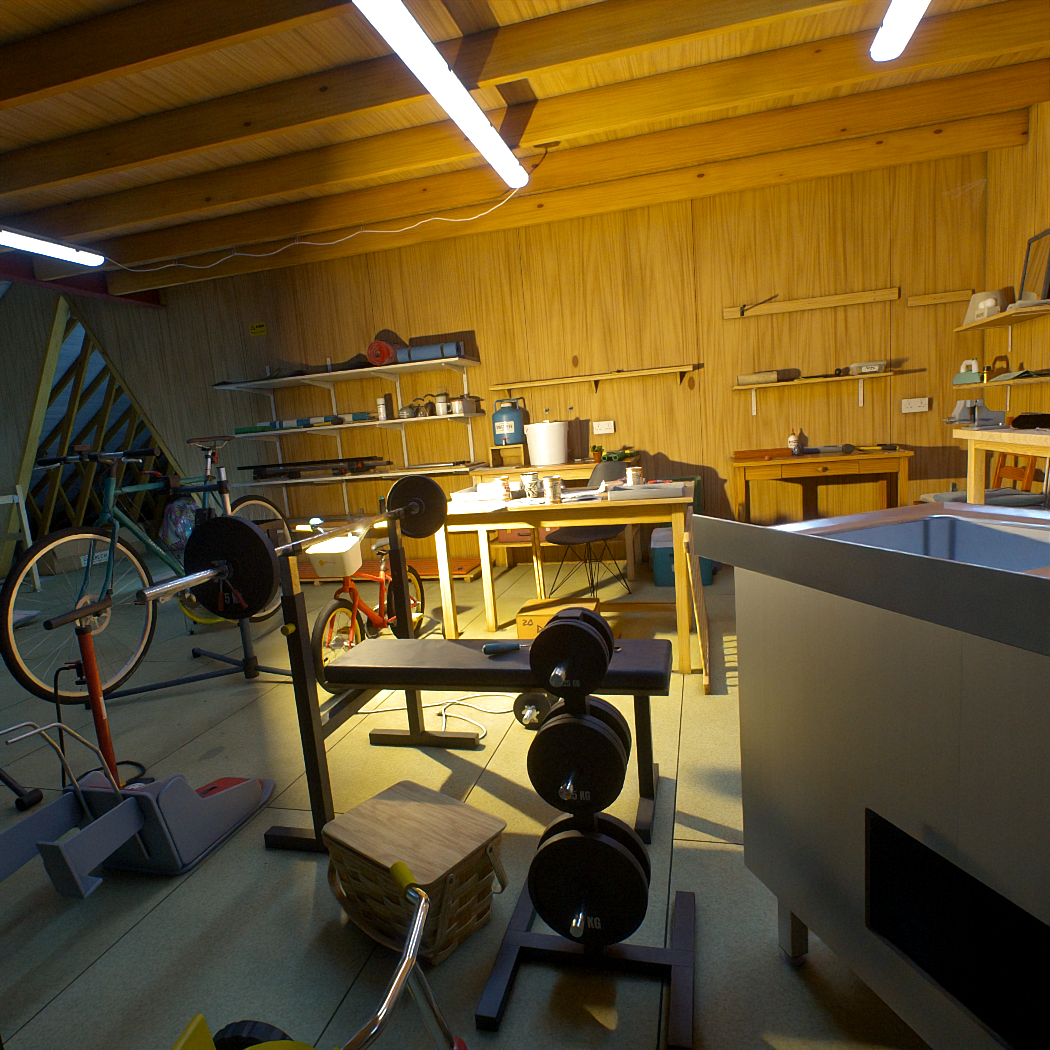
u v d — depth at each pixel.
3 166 3.086
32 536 9.420
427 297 5.094
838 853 1.047
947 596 0.738
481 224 4.354
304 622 1.685
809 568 0.947
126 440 7.488
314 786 1.732
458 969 1.340
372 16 1.916
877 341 4.381
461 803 1.542
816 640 1.036
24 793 2.119
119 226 3.683
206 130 2.801
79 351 6.932
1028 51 2.927
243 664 3.079
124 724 2.739
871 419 4.469
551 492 2.768
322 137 3.203
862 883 1.004
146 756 2.426
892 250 4.272
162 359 5.780
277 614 4.359
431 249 5.023
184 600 3.177
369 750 2.329
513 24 2.429
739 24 2.254
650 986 1.261
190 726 2.664
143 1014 1.292
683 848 1.658
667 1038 1.152
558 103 2.995
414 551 5.484
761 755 1.215
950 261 4.202
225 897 1.617
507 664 1.780
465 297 5.020
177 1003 1.312
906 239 4.242
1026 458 3.737
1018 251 3.721
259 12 2.049
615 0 2.332
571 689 1.191
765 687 1.178
